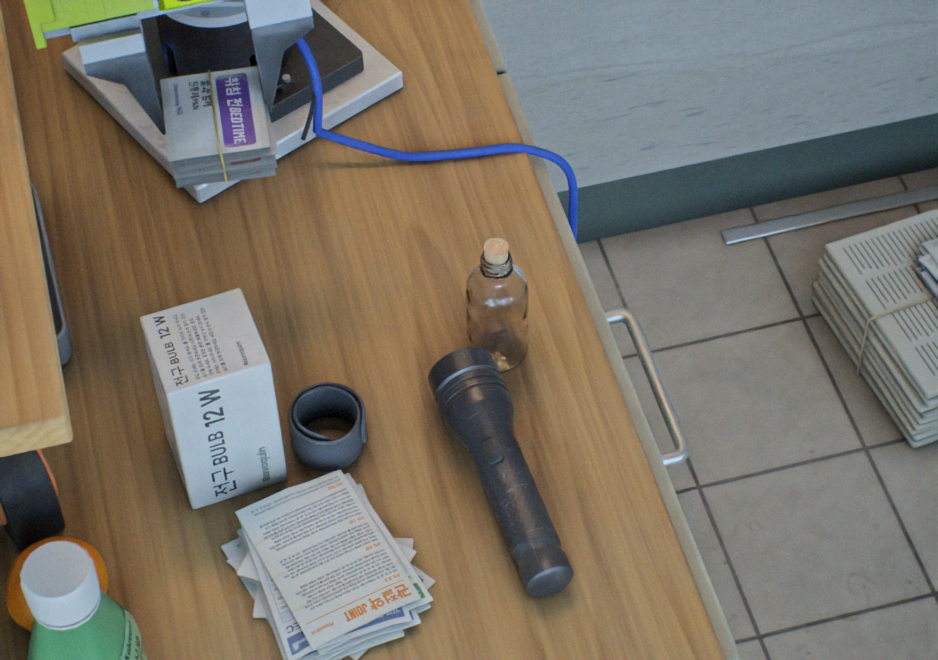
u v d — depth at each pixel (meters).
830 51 2.362
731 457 2.294
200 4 1.191
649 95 2.341
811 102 2.420
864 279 2.327
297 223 1.381
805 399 2.343
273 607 1.173
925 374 2.236
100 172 1.417
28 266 0.935
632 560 1.201
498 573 1.198
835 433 2.311
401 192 1.397
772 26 2.307
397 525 1.221
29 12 1.169
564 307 1.327
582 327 1.316
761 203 2.537
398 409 1.277
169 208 1.393
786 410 2.334
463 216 1.381
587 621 1.175
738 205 2.529
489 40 1.509
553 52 2.251
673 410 1.364
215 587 1.197
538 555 1.170
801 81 2.388
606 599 1.184
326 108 1.429
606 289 2.458
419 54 1.485
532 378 1.290
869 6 2.323
